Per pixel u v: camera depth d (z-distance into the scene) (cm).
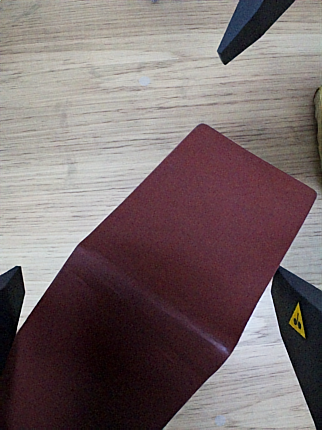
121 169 35.0
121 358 11.0
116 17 38.5
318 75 37.0
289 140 35.5
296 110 36.2
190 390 10.4
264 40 37.8
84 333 11.3
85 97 36.5
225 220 12.7
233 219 12.8
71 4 38.9
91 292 11.3
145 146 35.5
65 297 11.5
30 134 35.8
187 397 10.4
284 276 11.6
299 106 36.3
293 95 36.5
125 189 34.6
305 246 33.5
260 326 32.1
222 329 10.2
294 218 13.2
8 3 39.0
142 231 12.1
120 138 35.6
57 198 34.5
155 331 10.6
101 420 11.2
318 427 9.8
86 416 11.3
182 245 12.0
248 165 14.2
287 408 30.6
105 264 11.2
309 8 38.7
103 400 11.1
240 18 11.1
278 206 13.3
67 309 11.5
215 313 10.6
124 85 36.8
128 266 11.2
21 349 11.9
